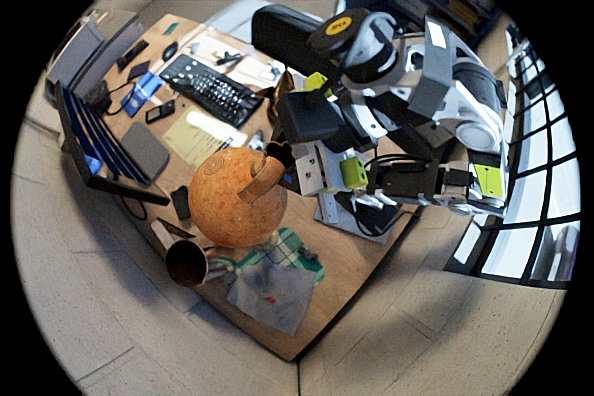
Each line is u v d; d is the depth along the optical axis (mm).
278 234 699
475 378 157
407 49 170
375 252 702
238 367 478
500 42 669
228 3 1645
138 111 745
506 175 276
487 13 763
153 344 341
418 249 616
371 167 516
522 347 111
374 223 686
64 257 281
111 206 652
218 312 682
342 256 700
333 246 703
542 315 108
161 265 654
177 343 404
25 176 219
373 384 341
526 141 432
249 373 482
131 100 741
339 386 420
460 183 325
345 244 704
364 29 138
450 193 341
